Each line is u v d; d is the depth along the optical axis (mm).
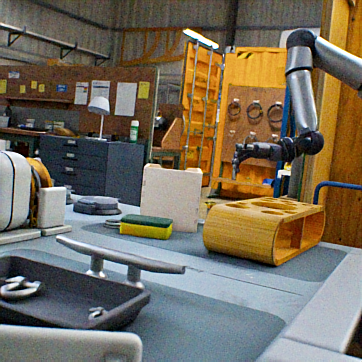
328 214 2967
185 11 11599
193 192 996
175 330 493
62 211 872
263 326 527
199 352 447
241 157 1237
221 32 11195
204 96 7888
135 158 4139
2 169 750
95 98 4052
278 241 948
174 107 4784
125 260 608
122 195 4042
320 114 2320
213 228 814
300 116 1241
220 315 549
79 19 11568
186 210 1000
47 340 359
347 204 2909
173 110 4791
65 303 528
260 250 773
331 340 391
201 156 8029
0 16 9467
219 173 8174
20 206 791
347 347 388
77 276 557
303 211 886
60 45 10682
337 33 2597
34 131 4174
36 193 872
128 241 868
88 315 501
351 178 2891
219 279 691
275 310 583
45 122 4781
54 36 10945
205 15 11364
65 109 4652
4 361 356
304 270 787
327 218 2971
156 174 992
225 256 830
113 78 4369
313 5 10133
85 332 369
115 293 535
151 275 677
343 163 2909
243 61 8025
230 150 8069
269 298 627
